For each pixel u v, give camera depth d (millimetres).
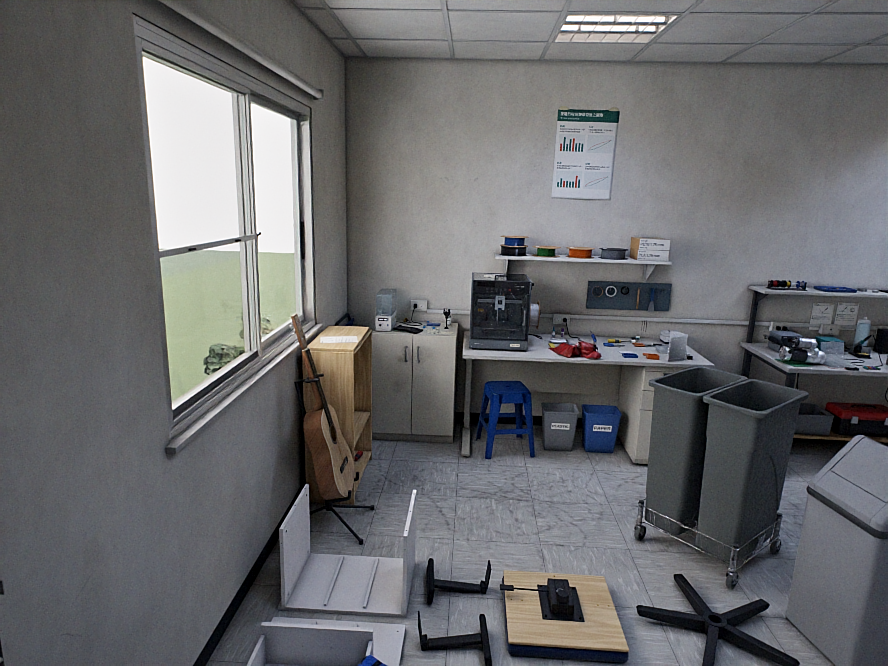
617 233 4308
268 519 2901
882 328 4315
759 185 4181
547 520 3309
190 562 2088
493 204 4309
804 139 4097
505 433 4045
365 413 3871
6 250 1214
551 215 4305
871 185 4142
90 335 1489
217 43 2140
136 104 1650
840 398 4496
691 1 2807
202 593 2196
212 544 2264
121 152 1589
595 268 4374
